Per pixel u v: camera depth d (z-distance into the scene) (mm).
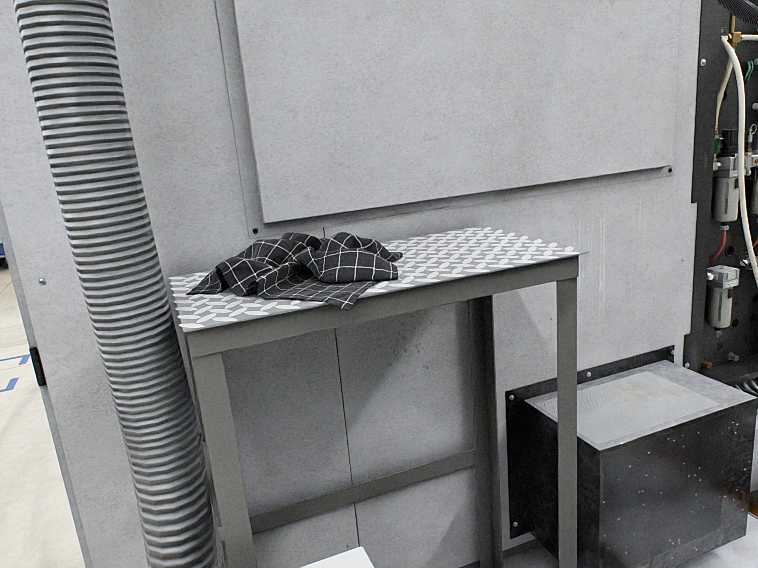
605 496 1218
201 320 779
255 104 1027
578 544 1309
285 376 1181
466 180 1209
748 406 1324
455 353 1319
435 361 1304
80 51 695
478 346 1308
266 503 1225
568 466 1070
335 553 1314
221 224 1073
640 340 1519
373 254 906
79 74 698
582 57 1248
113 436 1082
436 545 1415
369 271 887
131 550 1141
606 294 1444
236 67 1024
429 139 1160
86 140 713
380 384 1265
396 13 1084
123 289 765
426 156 1166
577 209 1358
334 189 1111
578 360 1456
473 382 1324
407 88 1122
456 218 1247
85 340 1030
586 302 1426
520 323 1367
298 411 1208
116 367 794
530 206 1309
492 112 1198
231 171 1060
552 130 1259
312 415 1221
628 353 1513
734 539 1410
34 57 692
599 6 1237
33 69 698
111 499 1105
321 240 967
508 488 1459
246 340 796
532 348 1395
